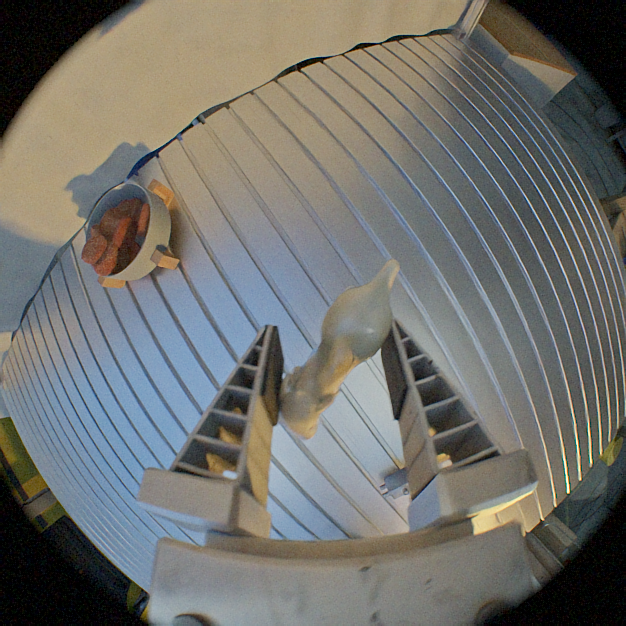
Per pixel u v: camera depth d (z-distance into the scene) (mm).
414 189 418
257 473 64
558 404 406
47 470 418
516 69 611
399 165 410
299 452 411
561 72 533
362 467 422
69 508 418
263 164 412
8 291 322
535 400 407
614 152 1265
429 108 409
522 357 407
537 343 407
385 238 410
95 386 415
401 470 403
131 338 414
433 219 409
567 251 406
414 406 69
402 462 409
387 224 410
